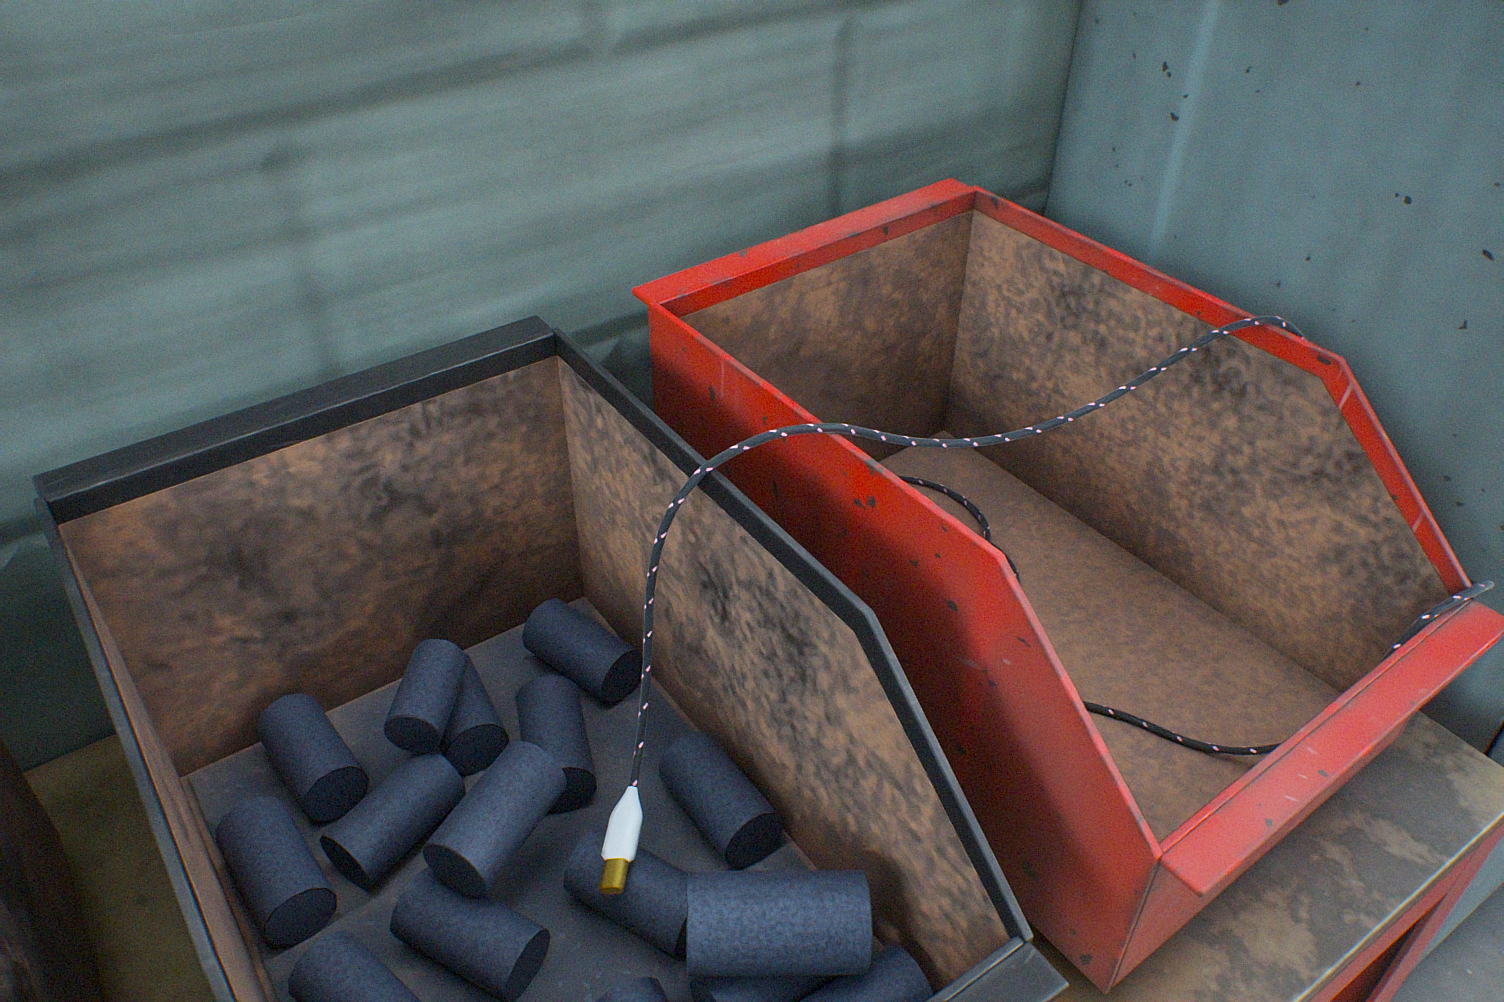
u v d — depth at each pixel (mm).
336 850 481
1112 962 450
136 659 492
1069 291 624
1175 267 717
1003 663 433
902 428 724
